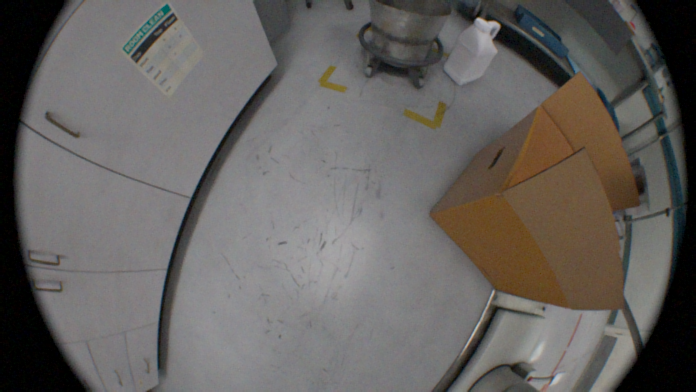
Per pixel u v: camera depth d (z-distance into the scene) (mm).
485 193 311
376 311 514
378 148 652
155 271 385
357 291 533
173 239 462
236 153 659
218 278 536
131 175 268
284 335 488
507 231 293
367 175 628
